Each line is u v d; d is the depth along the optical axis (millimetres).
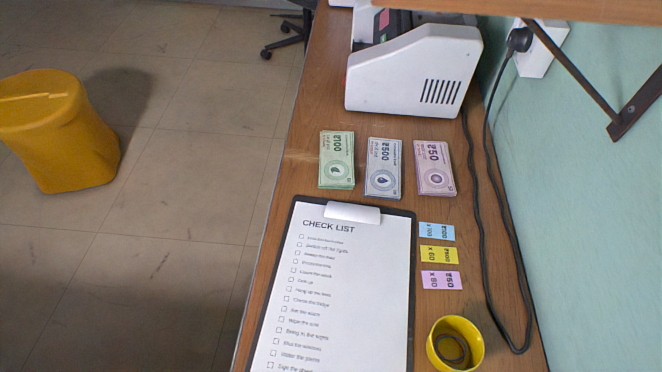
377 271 582
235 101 1963
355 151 745
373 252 603
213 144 1767
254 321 533
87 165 1500
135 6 2535
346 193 680
